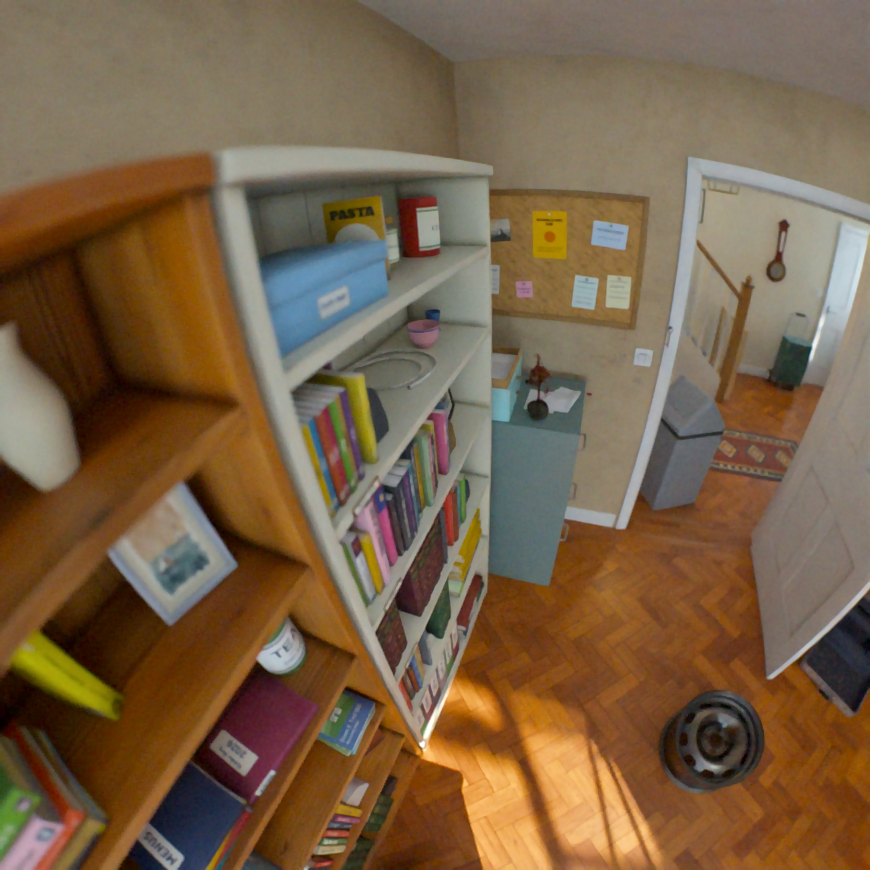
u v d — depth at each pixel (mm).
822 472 1362
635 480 2080
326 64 647
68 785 191
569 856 936
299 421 485
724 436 2983
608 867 865
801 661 1354
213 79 431
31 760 186
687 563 2030
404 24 822
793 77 701
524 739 1385
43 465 240
